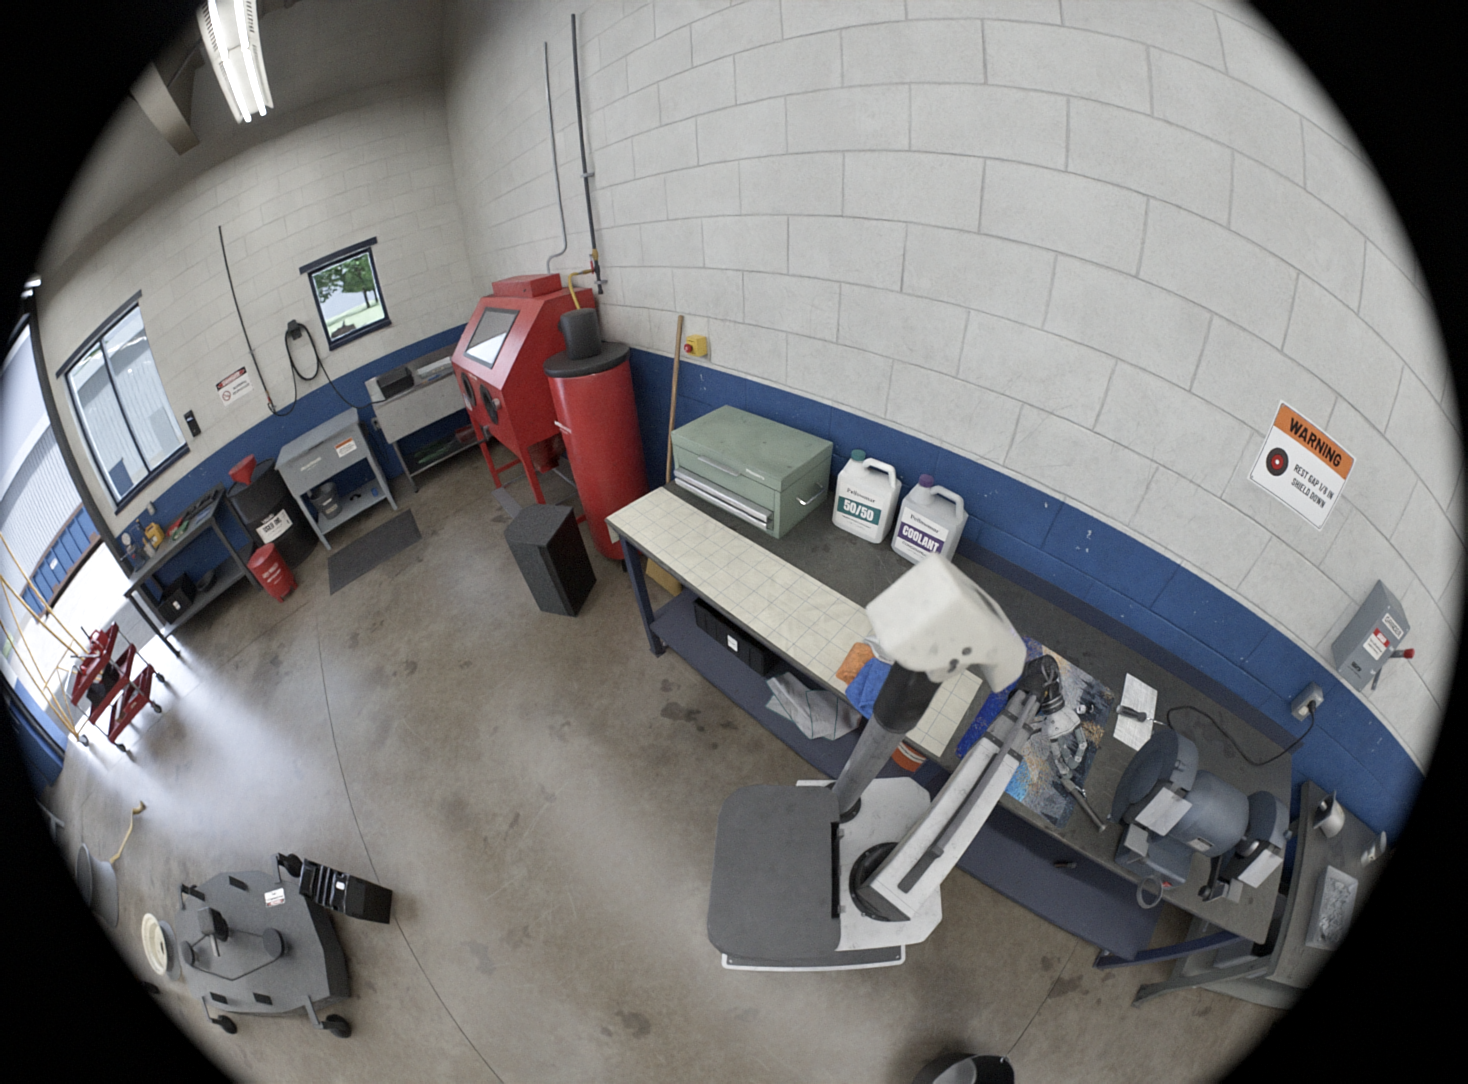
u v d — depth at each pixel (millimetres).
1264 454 489
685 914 1190
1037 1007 665
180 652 1790
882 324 1159
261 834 1048
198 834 822
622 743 1745
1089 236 626
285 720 1618
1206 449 622
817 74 797
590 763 1668
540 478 3438
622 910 1193
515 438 2139
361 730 1674
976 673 1001
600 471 2089
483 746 1698
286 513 2534
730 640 1754
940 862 518
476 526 2981
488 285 3191
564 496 3213
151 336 1154
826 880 431
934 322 1041
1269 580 545
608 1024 830
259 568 2120
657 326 1896
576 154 1615
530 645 2158
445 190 2740
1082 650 999
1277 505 488
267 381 2318
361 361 2969
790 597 1248
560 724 1810
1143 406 720
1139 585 894
